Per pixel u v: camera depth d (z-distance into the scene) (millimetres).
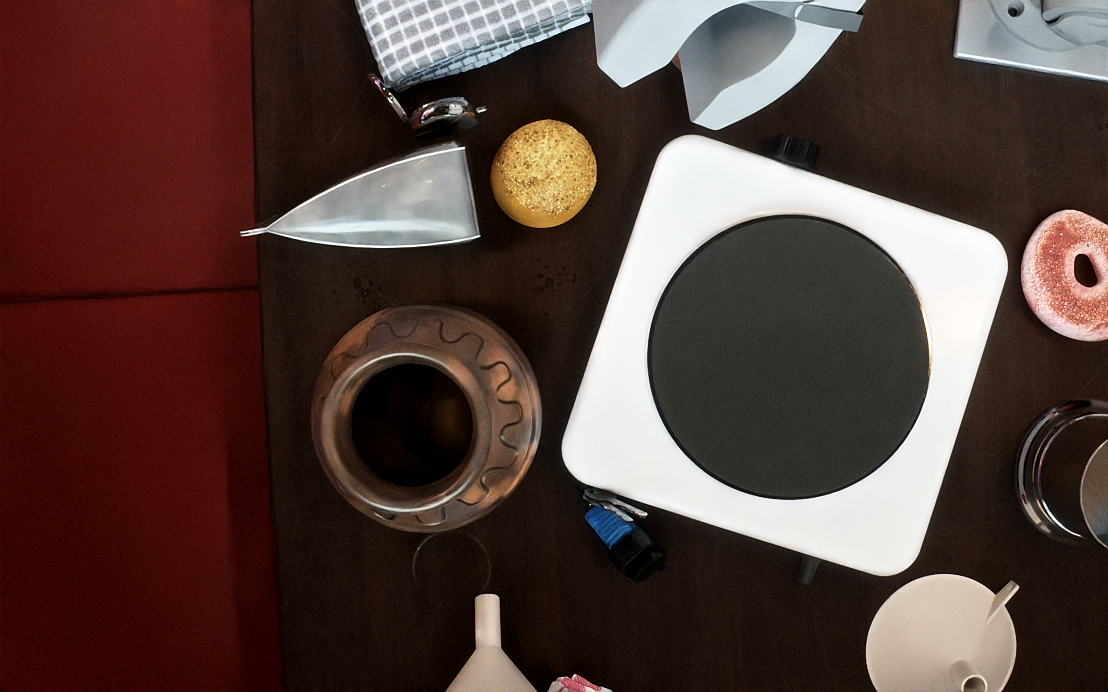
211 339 1199
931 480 907
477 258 952
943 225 927
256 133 948
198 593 1173
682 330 891
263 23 956
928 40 997
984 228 985
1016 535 962
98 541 1169
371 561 922
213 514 1181
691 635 935
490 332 854
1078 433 907
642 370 899
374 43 904
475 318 856
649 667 930
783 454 887
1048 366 978
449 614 923
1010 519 963
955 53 986
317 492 924
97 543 1169
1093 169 997
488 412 793
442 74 951
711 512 893
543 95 968
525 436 841
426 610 922
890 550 900
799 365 895
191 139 1217
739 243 900
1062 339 981
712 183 917
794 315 898
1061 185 993
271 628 1176
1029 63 988
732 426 886
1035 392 975
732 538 945
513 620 926
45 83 1211
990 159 991
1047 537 964
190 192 1211
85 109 1211
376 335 829
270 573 1181
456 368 792
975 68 997
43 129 1206
